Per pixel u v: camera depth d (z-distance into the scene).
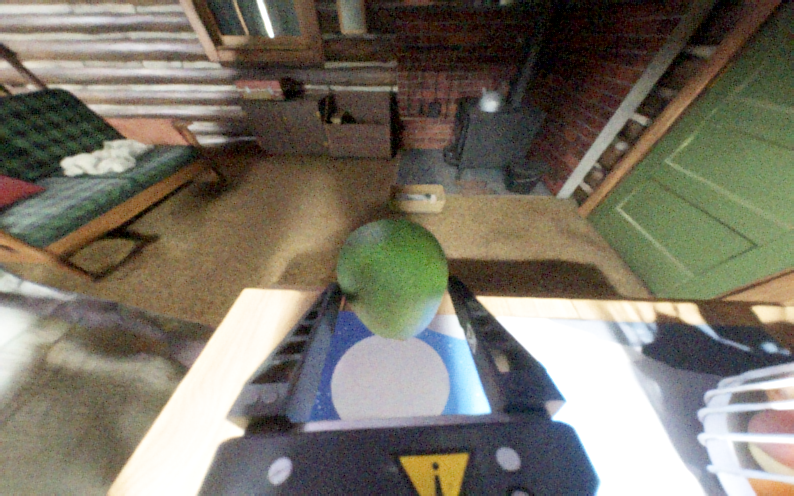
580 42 1.703
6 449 0.380
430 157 2.542
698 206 1.048
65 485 0.401
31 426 0.397
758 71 0.886
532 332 0.357
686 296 1.076
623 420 0.277
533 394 0.082
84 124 1.612
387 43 2.065
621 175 1.424
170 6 1.941
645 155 1.298
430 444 0.069
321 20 1.957
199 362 0.331
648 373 0.314
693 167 1.084
